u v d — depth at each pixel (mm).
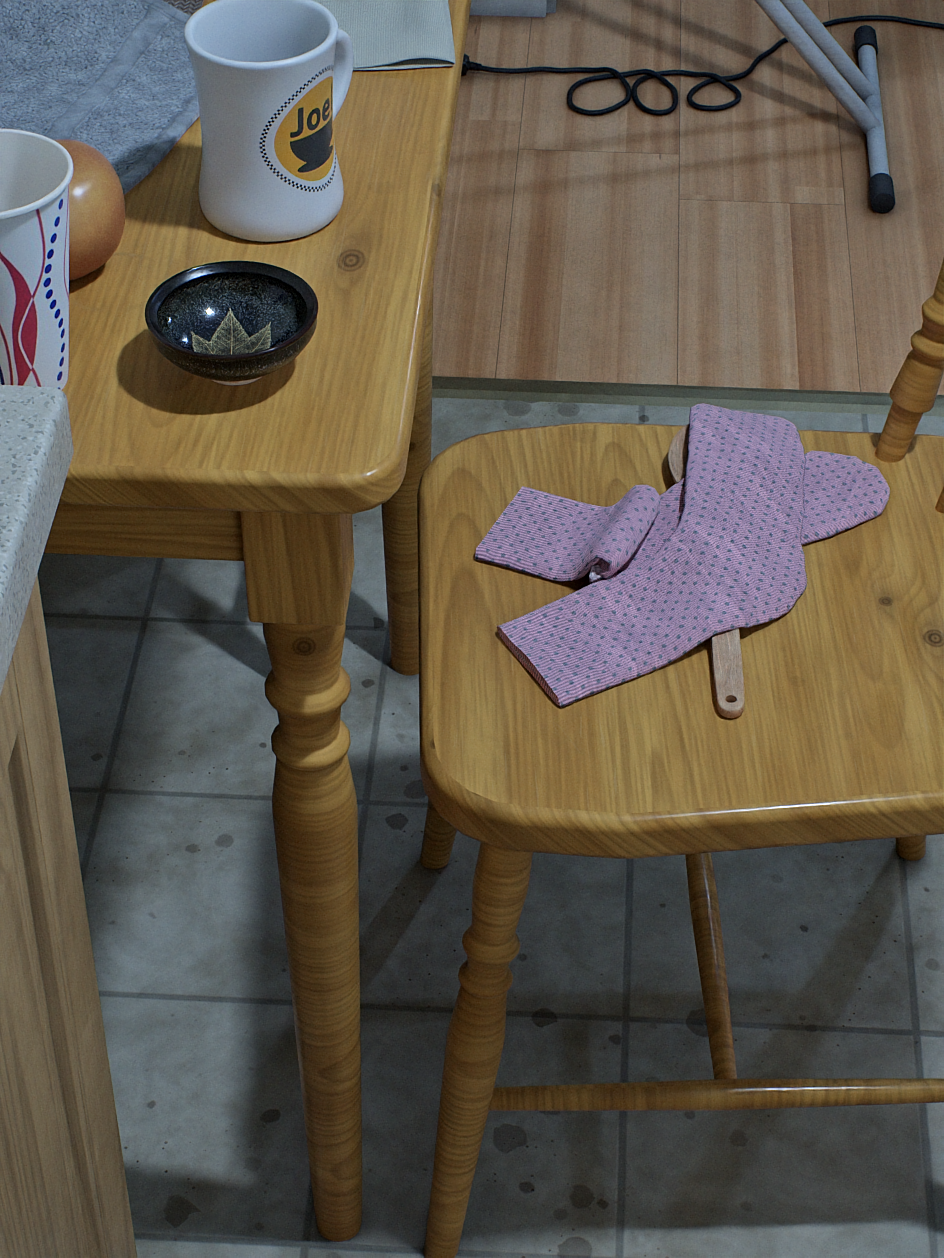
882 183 2942
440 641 1701
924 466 1845
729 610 1694
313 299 1416
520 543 1766
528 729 1637
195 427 1394
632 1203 1908
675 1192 1915
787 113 3117
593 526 1776
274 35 1526
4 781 1161
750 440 1818
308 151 1504
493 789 1596
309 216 1526
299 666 1504
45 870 1226
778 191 2981
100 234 1465
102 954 2093
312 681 1514
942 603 1731
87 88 1658
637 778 1604
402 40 1704
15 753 1168
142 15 1707
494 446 1863
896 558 1767
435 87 1673
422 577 1755
